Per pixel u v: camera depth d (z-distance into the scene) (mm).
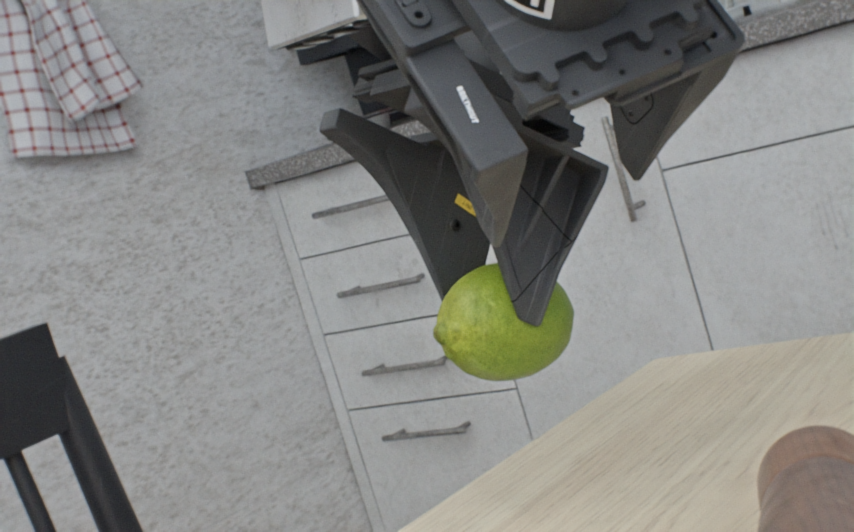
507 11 511
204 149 2714
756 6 2739
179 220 2643
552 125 700
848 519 449
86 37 2460
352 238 2703
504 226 567
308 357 2829
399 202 724
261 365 2735
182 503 2548
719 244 2244
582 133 693
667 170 2265
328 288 2775
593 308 2418
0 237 2359
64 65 2391
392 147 719
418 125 2492
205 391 2625
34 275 2396
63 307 2428
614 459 776
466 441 2668
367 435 2818
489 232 578
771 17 2057
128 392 2499
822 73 2071
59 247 2441
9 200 2383
